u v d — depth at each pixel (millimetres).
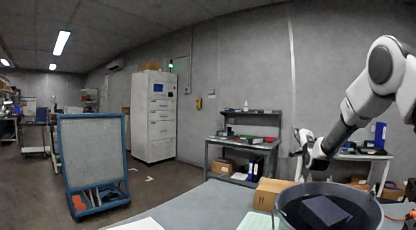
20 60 4000
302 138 573
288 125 2288
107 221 1312
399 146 1191
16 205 862
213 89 3054
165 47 3908
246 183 2103
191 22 3276
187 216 614
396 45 117
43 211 1051
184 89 3509
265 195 637
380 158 1027
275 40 2381
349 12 1607
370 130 1531
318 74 2013
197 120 3299
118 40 4066
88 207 1310
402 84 116
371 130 1501
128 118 3894
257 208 653
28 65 4914
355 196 322
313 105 2068
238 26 2759
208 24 3148
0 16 1198
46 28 2495
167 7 2643
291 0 2132
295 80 2221
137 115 3247
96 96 6964
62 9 2032
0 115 2235
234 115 2827
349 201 333
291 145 2248
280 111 2319
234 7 2613
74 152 1204
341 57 1786
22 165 1821
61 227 962
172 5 2584
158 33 3818
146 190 2155
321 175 1940
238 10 2705
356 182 1346
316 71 2029
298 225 419
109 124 1509
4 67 4158
